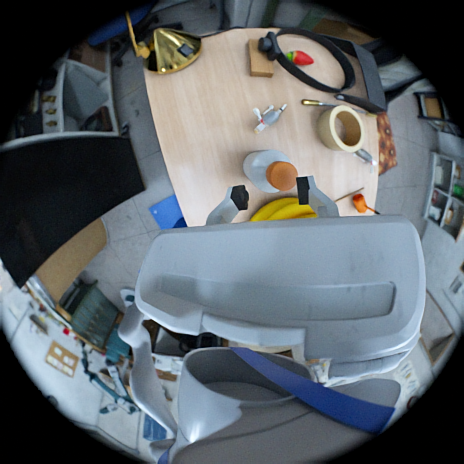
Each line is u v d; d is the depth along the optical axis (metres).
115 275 1.485
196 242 0.098
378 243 0.050
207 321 0.060
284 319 0.056
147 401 0.154
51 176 0.242
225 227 0.095
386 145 0.377
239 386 0.069
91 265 1.414
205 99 0.190
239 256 0.080
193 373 0.067
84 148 0.394
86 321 1.203
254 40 0.102
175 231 0.114
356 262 0.053
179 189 0.279
